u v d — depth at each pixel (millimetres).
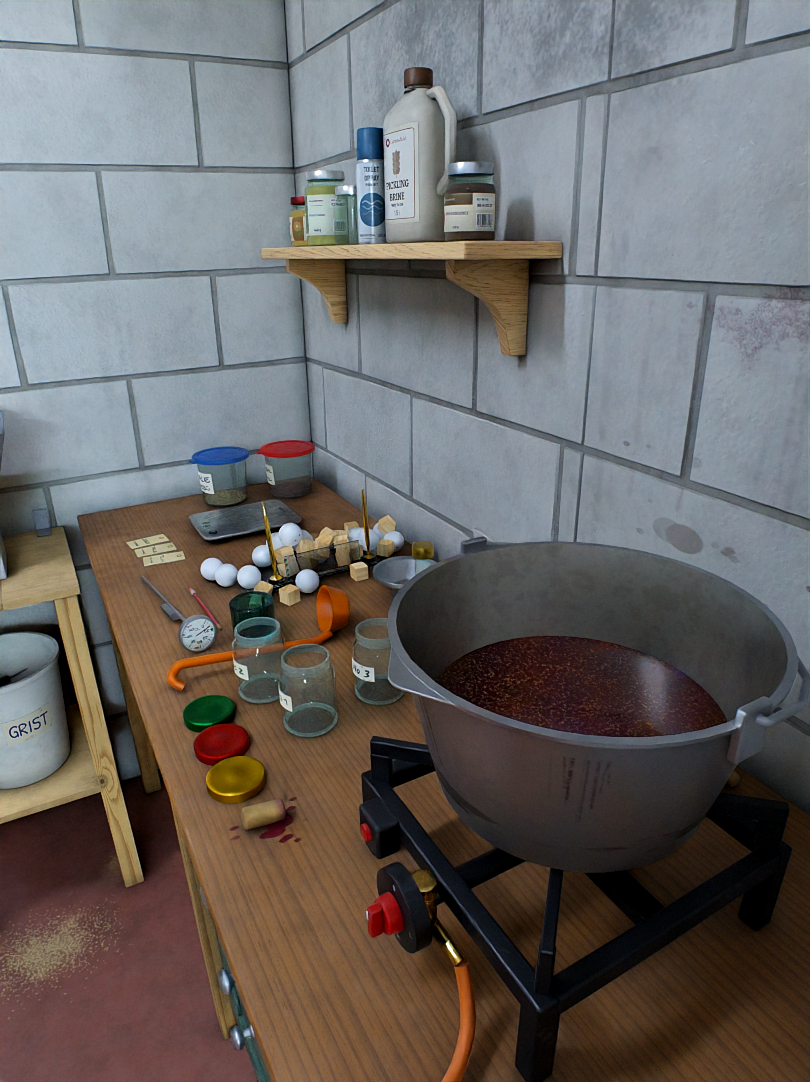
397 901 558
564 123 884
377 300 1424
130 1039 1303
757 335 715
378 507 1623
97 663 1822
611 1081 502
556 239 942
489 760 473
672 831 495
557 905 490
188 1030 1321
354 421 1643
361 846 720
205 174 1562
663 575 660
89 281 1522
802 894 649
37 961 1453
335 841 726
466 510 1288
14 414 1535
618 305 872
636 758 428
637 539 926
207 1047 1291
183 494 1787
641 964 590
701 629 629
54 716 1521
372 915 549
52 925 1537
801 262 657
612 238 857
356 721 914
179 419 1719
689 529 846
